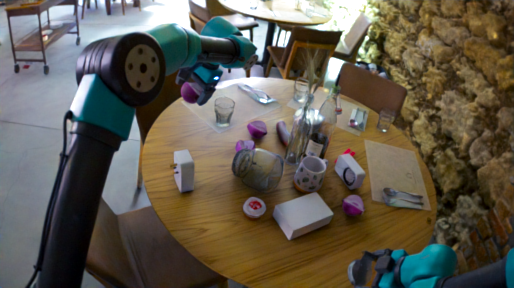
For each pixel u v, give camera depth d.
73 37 3.773
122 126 0.408
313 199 0.962
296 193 1.044
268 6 2.918
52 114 2.410
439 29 1.921
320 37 2.290
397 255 0.570
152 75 0.444
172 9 4.981
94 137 0.385
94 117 0.382
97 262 0.736
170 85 1.635
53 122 2.328
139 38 0.414
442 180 1.794
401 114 2.538
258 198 1.010
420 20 2.222
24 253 1.384
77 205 0.366
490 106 1.385
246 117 1.361
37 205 1.669
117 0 5.328
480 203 1.377
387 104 1.697
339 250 0.870
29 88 2.692
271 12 2.737
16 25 4.185
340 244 0.888
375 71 2.688
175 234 0.862
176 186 1.008
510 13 1.146
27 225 1.536
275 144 1.239
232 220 0.928
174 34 0.500
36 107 2.459
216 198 0.990
